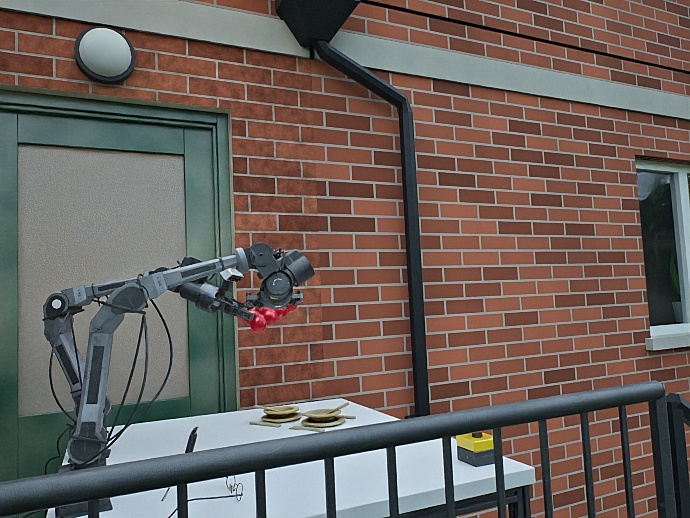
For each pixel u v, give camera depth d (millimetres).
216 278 2114
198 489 1107
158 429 1690
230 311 1346
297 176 2220
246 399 2051
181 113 2091
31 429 1825
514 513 1153
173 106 2069
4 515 673
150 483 742
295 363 2145
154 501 1048
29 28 1848
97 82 1925
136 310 1045
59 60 1879
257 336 2090
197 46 2091
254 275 2106
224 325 2090
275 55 2226
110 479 722
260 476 819
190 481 767
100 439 1009
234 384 2086
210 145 2169
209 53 2108
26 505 679
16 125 1885
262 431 1597
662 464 1192
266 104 2190
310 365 2171
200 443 1487
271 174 2173
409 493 1027
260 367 2084
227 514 965
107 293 1422
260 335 2095
